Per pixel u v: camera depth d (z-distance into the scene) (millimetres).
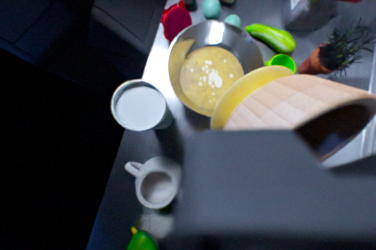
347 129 108
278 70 120
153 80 384
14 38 536
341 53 314
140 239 303
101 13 447
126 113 180
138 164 327
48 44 602
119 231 344
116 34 505
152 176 355
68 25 620
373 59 336
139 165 329
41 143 1163
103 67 935
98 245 338
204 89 344
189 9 412
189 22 352
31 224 1002
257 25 390
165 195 345
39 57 600
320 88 76
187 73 344
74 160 1173
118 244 342
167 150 371
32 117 1174
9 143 1143
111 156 1201
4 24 509
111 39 545
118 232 344
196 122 384
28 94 1188
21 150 1146
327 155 126
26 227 968
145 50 595
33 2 532
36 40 575
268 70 117
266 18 431
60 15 592
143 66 742
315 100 70
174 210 359
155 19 612
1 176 1117
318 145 133
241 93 121
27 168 1138
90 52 788
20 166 1135
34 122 1172
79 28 659
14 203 1031
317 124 132
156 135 372
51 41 604
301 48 432
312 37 439
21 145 1149
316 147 134
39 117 1179
